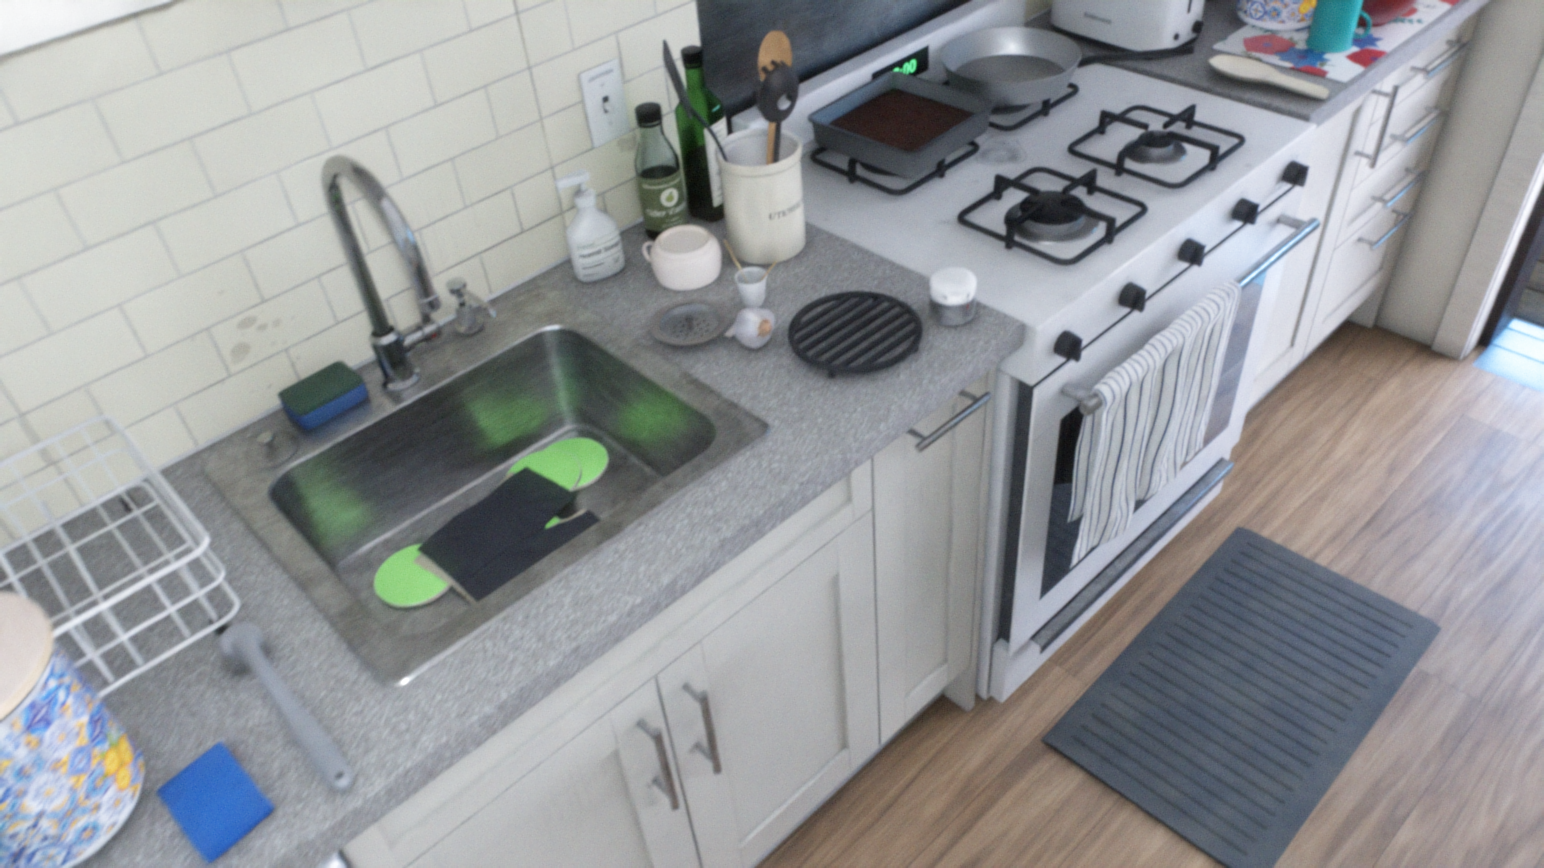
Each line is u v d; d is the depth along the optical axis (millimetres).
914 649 1850
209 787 1051
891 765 2053
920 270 1640
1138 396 1677
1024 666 2069
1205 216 1724
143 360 1355
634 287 1657
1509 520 2369
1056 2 2180
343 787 1044
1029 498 1724
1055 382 1606
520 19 1499
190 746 1104
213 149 1303
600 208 1734
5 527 1330
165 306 1344
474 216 1585
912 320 1510
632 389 1541
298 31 1309
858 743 1843
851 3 1917
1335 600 2239
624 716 1345
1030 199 1717
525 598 1210
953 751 2064
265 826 1030
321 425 1467
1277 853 1867
